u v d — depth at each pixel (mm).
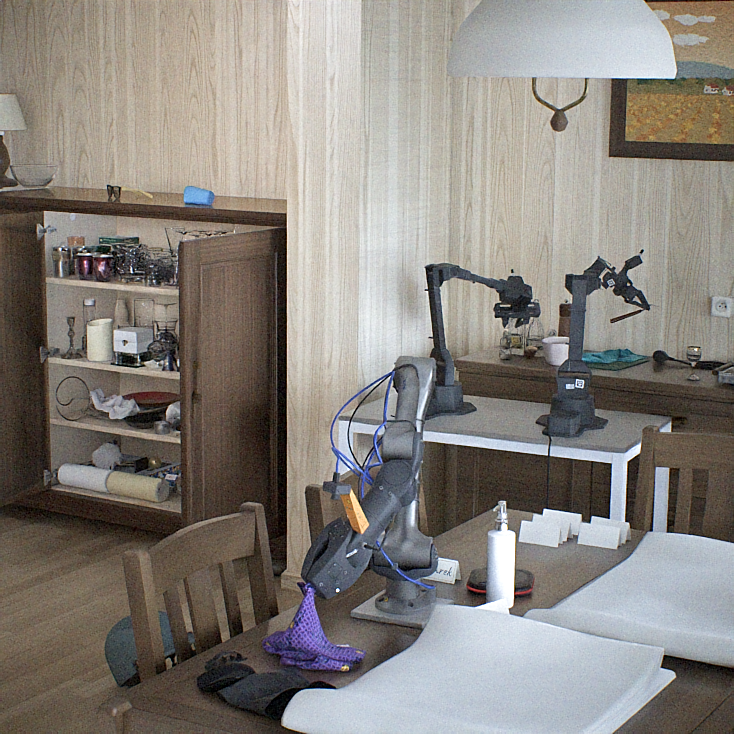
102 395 6300
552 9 2582
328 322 5277
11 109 6452
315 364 5330
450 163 5643
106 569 5720
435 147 5538
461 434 4646
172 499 6091
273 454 5554
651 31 2616
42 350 6123
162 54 6238
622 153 5273
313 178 5222
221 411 5274
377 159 5212
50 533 6162
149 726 2092
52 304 6172
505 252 5587
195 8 6123
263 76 6007
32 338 6063
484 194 5596
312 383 5348
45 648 4928
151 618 2800
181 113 6234
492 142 5549
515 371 5137
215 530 3011
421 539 2966
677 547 3322
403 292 5450
